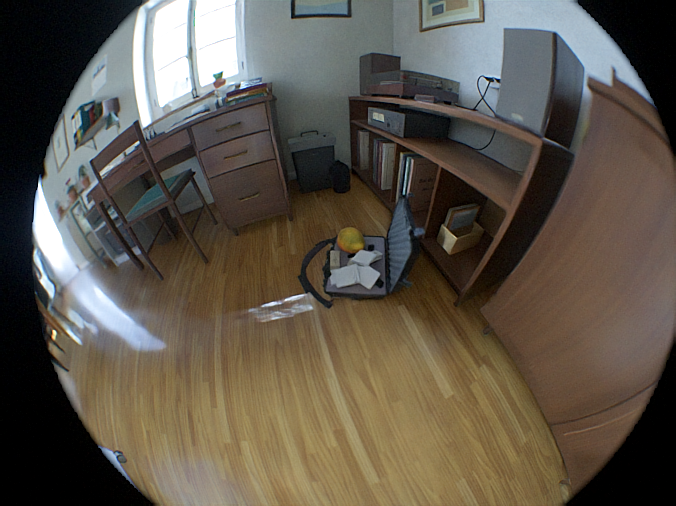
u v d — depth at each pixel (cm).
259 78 87.2
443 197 76.1
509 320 42.8
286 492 23.8
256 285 82.1
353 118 131.2
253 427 39.9
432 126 82.1
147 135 75.9
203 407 40.3
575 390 18.0
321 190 144.9
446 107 47.9
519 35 17.1
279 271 88.3
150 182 100.8
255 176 87.2
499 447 30.3
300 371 56.5
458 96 72.1
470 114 41.0
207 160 70.5
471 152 74.6
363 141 135.6
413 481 28.2
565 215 23.9
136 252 95.0
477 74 61.4
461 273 75.4
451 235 78.6
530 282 35.2
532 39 14.7
